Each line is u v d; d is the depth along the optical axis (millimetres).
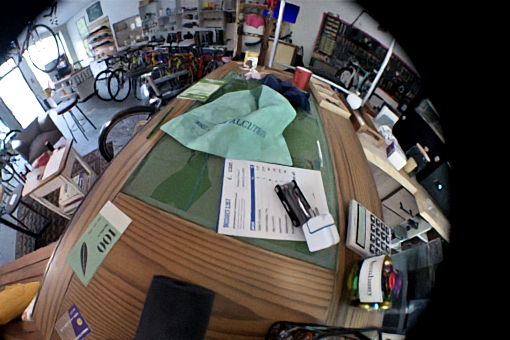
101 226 214
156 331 93
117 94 2553
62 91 2563
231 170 264
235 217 221
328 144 315
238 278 181
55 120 2525
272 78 361
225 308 162
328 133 339
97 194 246
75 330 126
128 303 161
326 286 162
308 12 1058
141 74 663
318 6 840
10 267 519
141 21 1940
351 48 1166
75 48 2745
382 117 409
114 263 188
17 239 1026
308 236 192
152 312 104
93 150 1684
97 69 3294
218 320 154
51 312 132
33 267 569
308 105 384
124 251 198
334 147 309
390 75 973
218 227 214
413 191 269
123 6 1602
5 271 487
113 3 1456
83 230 211
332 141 321
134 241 205
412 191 273
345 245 189
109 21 1985
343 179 257
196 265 190
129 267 187
